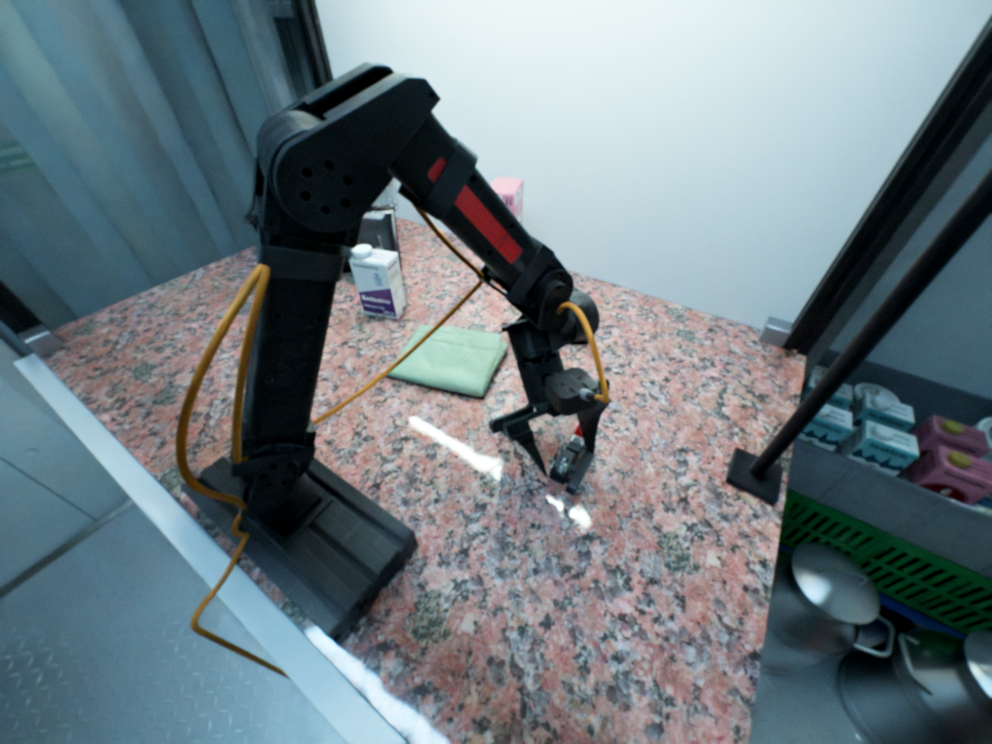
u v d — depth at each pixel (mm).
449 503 505
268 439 357
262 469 354
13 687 986
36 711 953
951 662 776
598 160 751
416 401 632
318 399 636
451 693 368
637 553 460
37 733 924
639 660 386
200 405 627
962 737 739
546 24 671
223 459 507
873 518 882
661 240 771
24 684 990
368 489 520
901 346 1049
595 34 641
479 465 546
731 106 598
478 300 840
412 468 543
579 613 415
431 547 465
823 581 818
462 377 640
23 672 1008
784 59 539
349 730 352
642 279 840
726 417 606
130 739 916
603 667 382
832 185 585
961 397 985
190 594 1138
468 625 408
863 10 479
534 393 488
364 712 361
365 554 421
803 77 539
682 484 524
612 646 394
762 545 466
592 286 879
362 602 410
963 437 840
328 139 229
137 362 701
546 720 354
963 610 888
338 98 287
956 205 849
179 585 1155
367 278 735
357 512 462
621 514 494
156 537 1258
